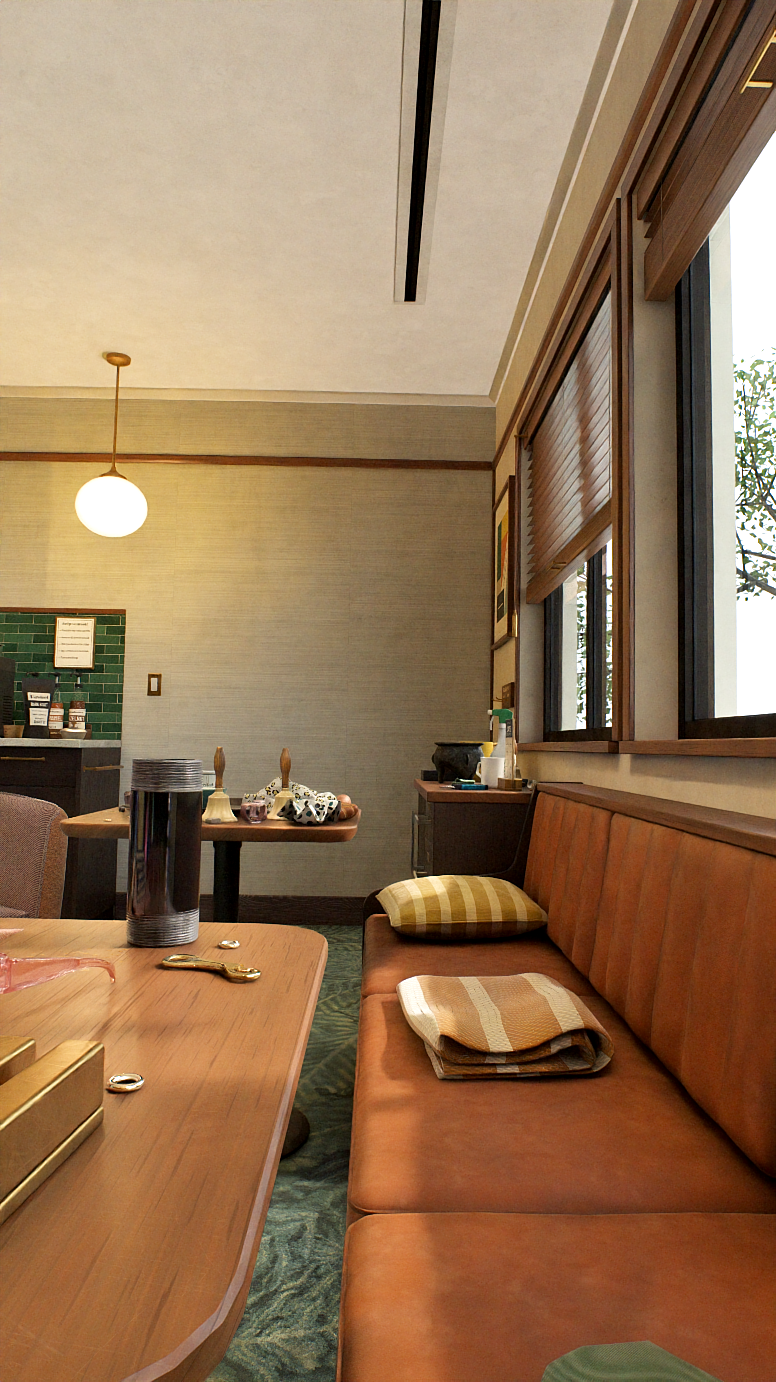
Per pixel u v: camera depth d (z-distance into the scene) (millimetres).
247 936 763
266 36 2248
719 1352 657
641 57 2029
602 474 2463
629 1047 1352
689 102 1720
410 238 3203
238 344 4044
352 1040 2690
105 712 4477
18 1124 307
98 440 4578
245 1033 506
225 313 3750
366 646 4529
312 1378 1229
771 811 1303
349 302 3640
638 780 1976
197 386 4533
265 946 726
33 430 4577
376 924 2278
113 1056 463
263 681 4509
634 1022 1338
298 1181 1804
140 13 2177
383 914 2416
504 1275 756
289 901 4423
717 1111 1032
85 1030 504
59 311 3747
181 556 4545
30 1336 241
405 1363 645
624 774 2090
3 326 3888
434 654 4531
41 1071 345
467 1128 1050
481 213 3005
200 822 745
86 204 2984
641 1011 1320
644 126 2001
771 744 1242
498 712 3064
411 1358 650
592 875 1735
